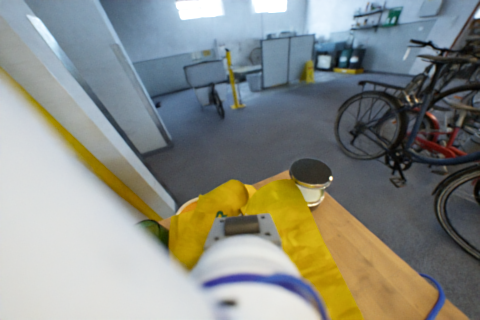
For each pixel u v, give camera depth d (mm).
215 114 3031
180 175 1647
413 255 797
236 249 106
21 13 438
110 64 1368
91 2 1100
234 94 3032
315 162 296
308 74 4005
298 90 3696
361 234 275
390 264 231
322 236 283
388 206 1051
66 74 549
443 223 828
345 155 1562
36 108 492
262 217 205
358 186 1230
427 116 1155
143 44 4387
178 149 2106
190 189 1459
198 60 5157
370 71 4395
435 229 882
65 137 569
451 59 745
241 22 5015
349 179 1302
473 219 889
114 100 1550
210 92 2501
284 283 82
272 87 4235
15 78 451
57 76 502
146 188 931
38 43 466
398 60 3706
